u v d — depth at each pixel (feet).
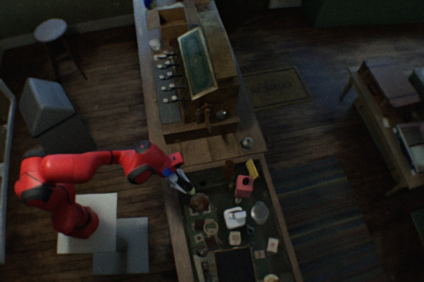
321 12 11.357
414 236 7.342
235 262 4.736
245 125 6.036
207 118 5.273
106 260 7.404
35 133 6.746
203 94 4.877
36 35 8.320
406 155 7.469
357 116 9.955
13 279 6.991
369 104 8.465
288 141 9.369
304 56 11.185
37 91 6.582
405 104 7.906
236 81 4.856
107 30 11.488
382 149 9.013
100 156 3.807
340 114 9.959
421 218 7.013
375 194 8.603
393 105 7.852
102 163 3.907
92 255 7.480
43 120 6.632
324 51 11.387
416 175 7.402
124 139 9.174
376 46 11.759
